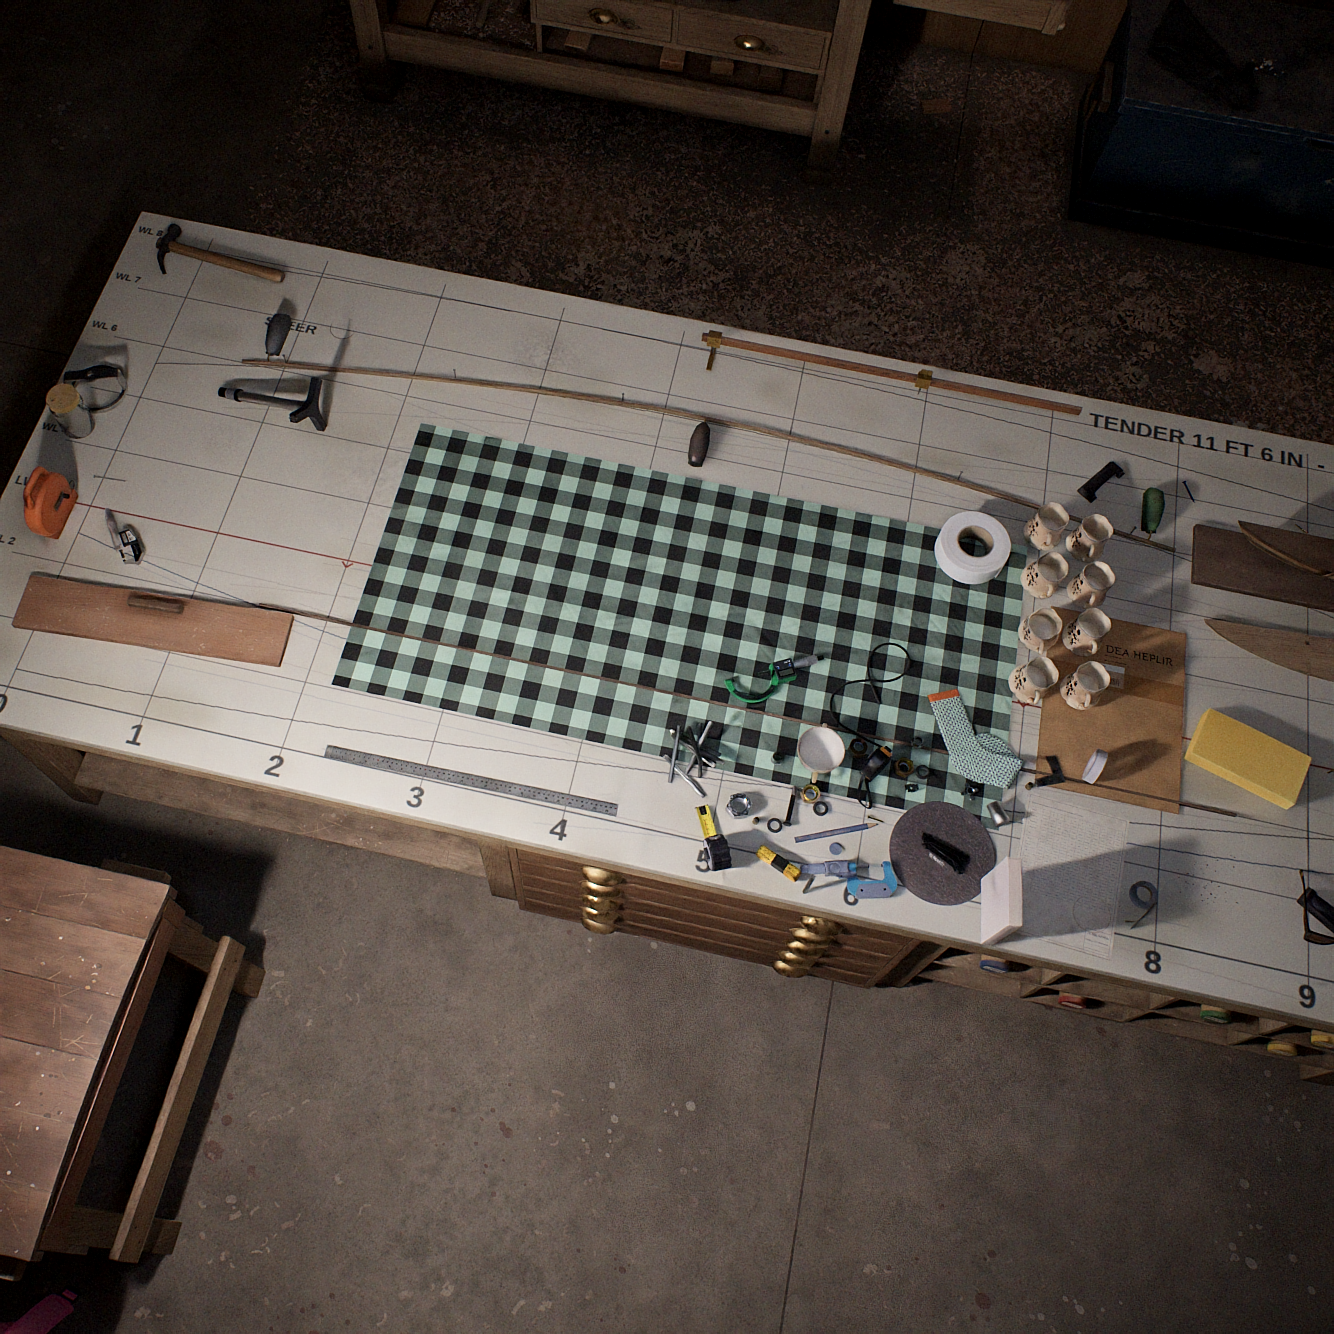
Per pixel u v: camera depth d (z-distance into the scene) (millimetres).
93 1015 2513
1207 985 2573
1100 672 2763
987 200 4464
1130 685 2834
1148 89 3986
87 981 2542
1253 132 3980
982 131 4598
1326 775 2766
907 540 2972
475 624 2853
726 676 2818
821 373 3164
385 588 2883
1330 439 4092
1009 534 2991
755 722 2775
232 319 3181
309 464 3015
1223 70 3985
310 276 3243
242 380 3107
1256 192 4190
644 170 4477
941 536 2918
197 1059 3008
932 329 4227
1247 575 2943
